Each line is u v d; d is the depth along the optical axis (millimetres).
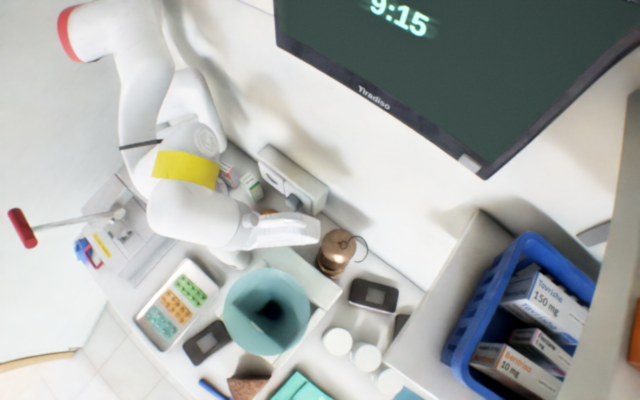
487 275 324
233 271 777
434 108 261
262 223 405
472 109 232
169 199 309
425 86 248
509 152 236
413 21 206
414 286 790
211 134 368
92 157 1060
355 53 272
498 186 335
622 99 166
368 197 596
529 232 276
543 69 162
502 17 157
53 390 1263
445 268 349
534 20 143
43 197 879
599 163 213
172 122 1370
